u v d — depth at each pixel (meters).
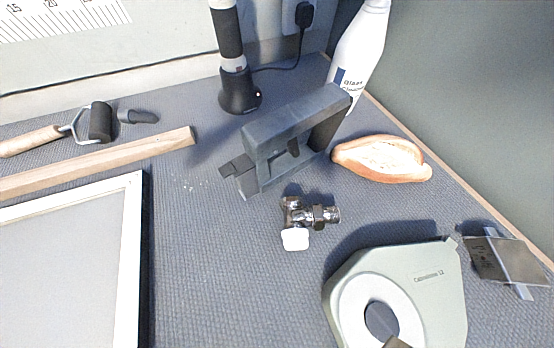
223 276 0.212
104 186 0.257
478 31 0.218
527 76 0.195
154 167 0.295
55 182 0.275
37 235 0.228
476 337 0.181
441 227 0.237
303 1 0.330
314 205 0.216
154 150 0.296
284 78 0.417
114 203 0.249
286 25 0.358
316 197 0.262
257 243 0.231
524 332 0.182
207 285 0.208
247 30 0.365
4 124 0.358
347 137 0.321
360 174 0.270
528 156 0.214
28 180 0.261
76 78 0.327
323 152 0.283
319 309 0.195
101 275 0.204
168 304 0.199
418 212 0.248
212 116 0.355
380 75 0.359
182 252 0.227
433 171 0.281
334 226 0.240
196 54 0.382
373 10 0.212
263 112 0.359
